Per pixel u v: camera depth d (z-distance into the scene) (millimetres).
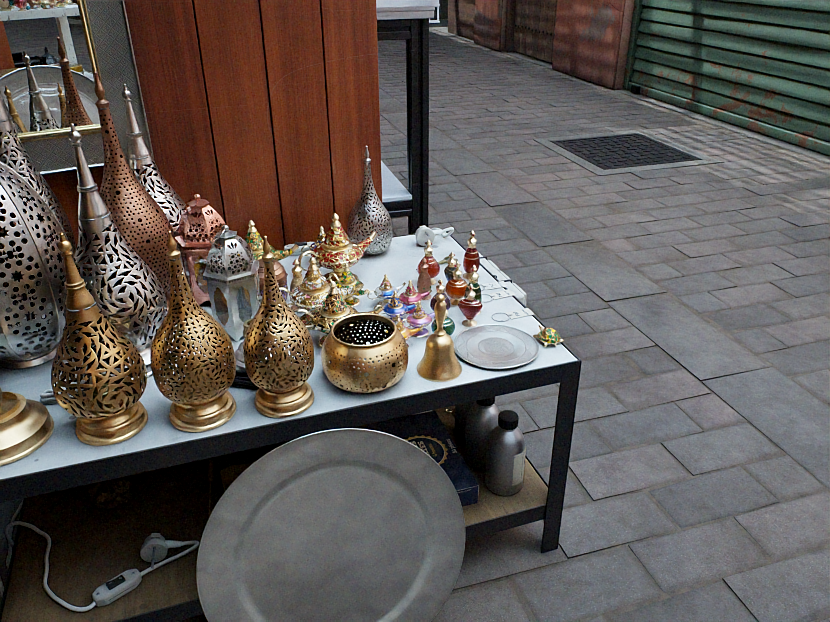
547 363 934
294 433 834
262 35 1183
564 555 1104
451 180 2811
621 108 3990
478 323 1032
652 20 4143
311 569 886
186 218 1025
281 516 859
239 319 976
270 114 1248
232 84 1190
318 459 855
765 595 1031
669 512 1185
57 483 758
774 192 2664
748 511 1188
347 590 907
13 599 911
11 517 1177
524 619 998
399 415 876
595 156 3121
